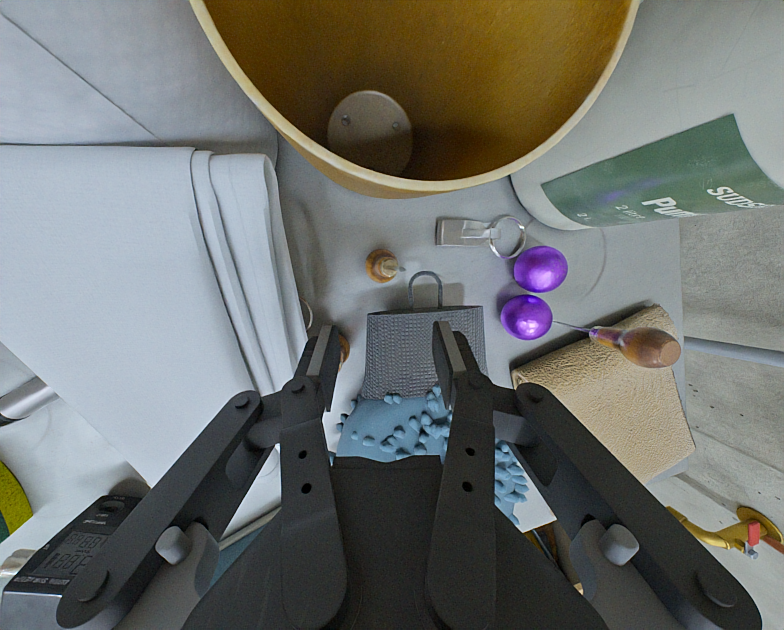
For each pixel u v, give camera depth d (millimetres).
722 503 618
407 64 199
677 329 309
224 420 91
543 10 125
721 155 123
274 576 58
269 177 116
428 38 178
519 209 262
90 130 96
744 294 494
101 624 55
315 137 200
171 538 64
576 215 218
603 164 168
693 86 120
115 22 76
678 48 122
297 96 173
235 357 146
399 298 260
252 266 124
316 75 187
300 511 63
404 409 224
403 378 224
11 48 66
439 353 126
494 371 286
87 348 131
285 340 158
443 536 55
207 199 102
